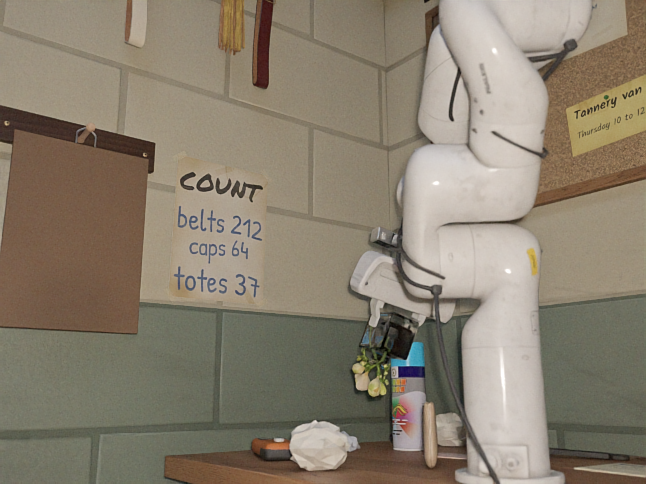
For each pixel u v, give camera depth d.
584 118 1.204
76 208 1.072
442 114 0.876
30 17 1.139
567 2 0.705
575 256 1.195
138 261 1.122
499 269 0.774
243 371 1.272
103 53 1.213
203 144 1.313
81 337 1.091
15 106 1.093
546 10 0.702
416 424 1.163
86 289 1.058
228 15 1.334
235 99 1.385
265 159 1.404
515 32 0.707
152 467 1.125
